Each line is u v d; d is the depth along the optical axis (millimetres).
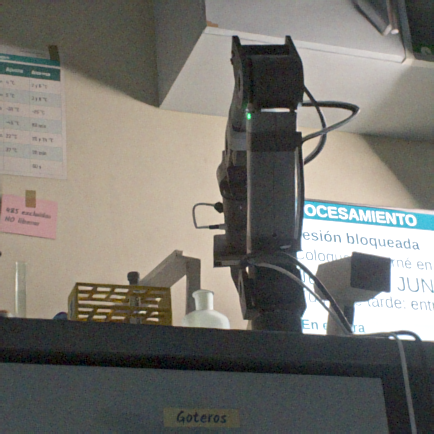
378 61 2042
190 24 1991
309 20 1996
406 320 1838
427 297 1873
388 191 2249
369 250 1874
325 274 1495
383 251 1884
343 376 1261
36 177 1982
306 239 1839
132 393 1140
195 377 1172
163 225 2030
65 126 2048
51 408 1103
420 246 1916
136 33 2203
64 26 2150
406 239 1912
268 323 1334
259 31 1943
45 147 2014
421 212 1951
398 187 2263
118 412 1126
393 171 2277
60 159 2014
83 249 1952
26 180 1973
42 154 2005
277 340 1199
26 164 1985
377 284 1454
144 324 1155
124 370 1148
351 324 1482
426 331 1842
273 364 1202
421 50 2135
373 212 1913
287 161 1368
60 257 1929
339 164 2236
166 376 1161
